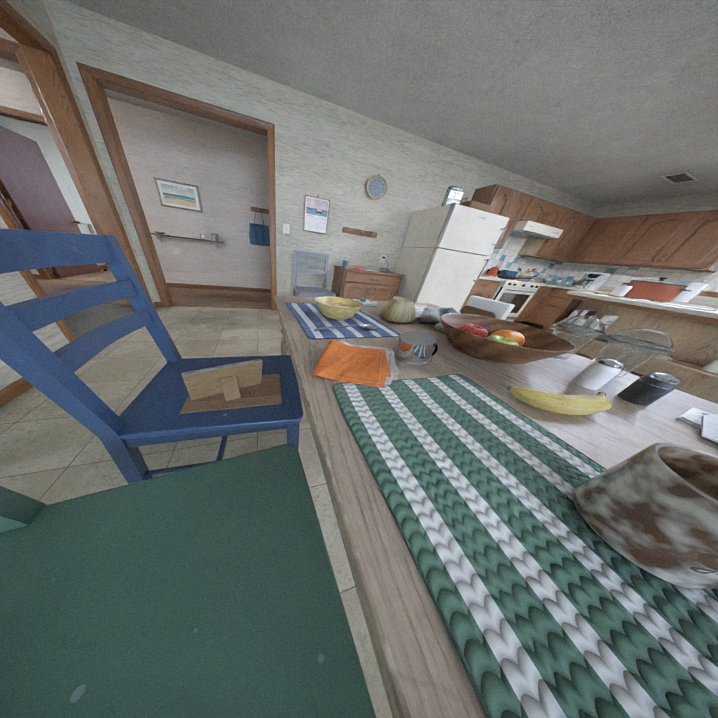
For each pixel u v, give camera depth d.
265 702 0.220
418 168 2.368
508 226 2.816
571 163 2.323
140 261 2.150
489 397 0.354
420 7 1.088
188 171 2.705
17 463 0.746
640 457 0.165
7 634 0.238
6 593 0.263
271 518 0.369
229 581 0.295
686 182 2.403
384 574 0.141
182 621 0.260
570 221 3.069
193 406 0.582
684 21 1.008
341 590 0.558
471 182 2.625
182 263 3.277
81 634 0.243
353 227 2.542
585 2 0.986
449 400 0.332
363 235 2.618
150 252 2.124
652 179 2.433
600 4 0.986
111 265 0.561
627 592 0.146
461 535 0.166
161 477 0.408
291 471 0.450
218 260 3.392
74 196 3.571
